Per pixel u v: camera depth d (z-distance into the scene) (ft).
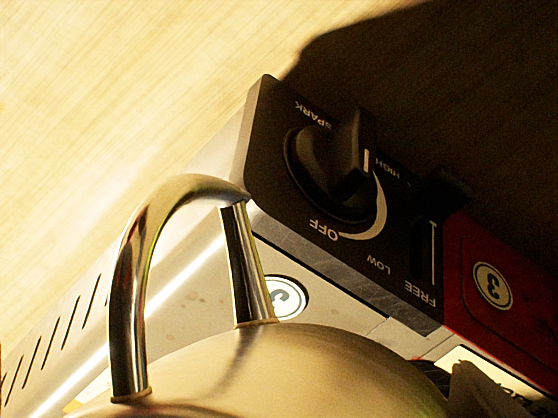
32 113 1.583
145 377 0.468
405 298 1.337
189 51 1.478
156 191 0.539
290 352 0.541
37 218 1.730
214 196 0.604
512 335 1.450
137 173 1.640
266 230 1.277
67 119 1.583
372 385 0.534
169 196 0.538
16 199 1.706
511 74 1.443
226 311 1.378
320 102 1.512
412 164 1.569
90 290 1.609
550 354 1.485
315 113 1.453
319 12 1.413
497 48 1.418
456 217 1.544
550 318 1.542
